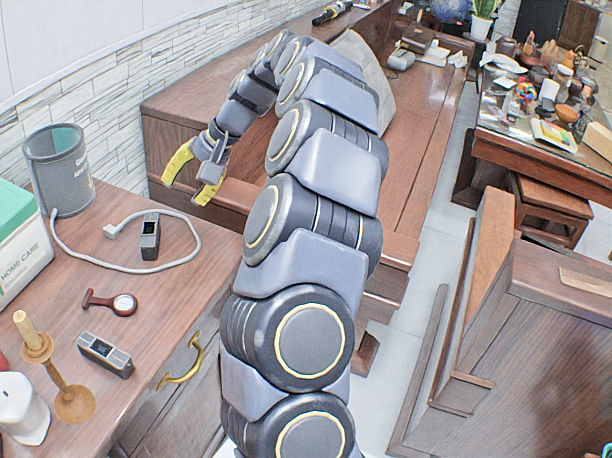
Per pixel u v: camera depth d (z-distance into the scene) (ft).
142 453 2.093
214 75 4.080
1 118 2.246
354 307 0.765
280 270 0.714
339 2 6.235
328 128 0.836
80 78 2.801
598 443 2.624
